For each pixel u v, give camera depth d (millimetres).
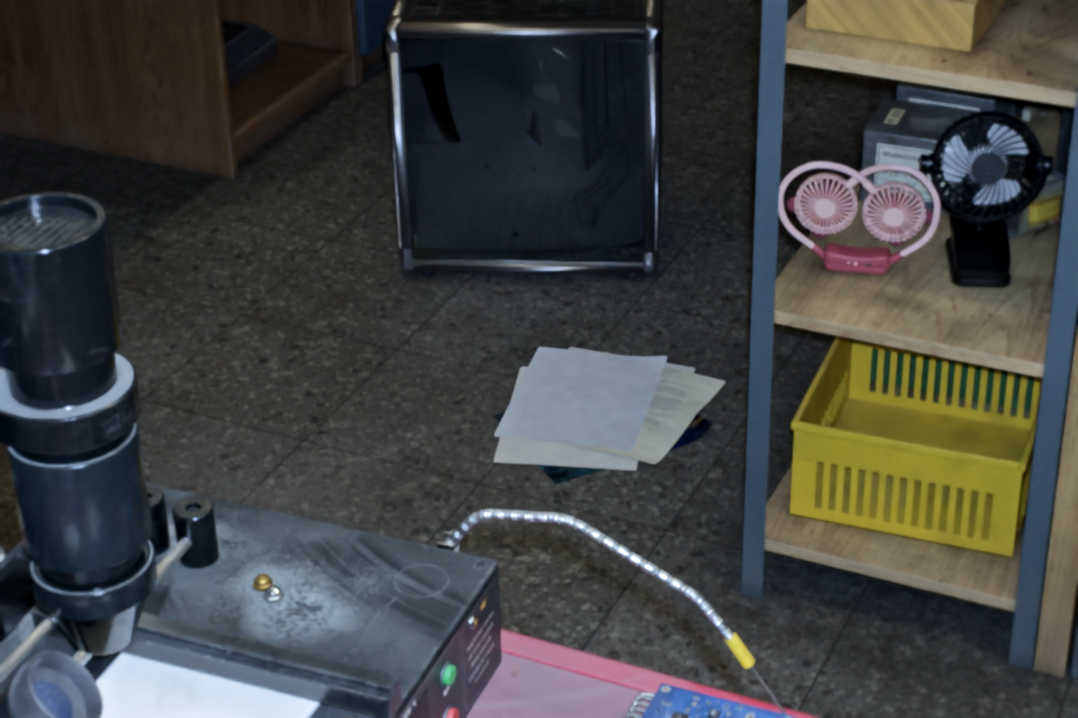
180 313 3547
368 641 1332
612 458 3129
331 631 1342
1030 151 2637
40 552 1177
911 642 2738
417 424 3226
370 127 4193
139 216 3870
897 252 2660
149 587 1214
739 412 3236
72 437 1129
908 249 2650
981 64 2364
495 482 3083
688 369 3350
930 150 2776
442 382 3333
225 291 3611
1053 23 2466
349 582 1387
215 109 3936
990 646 2727
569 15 3405
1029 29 2451
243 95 4146
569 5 3444
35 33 4041
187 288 3624
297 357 3411
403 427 3219
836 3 2436
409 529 2984
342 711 1273
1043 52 2390
